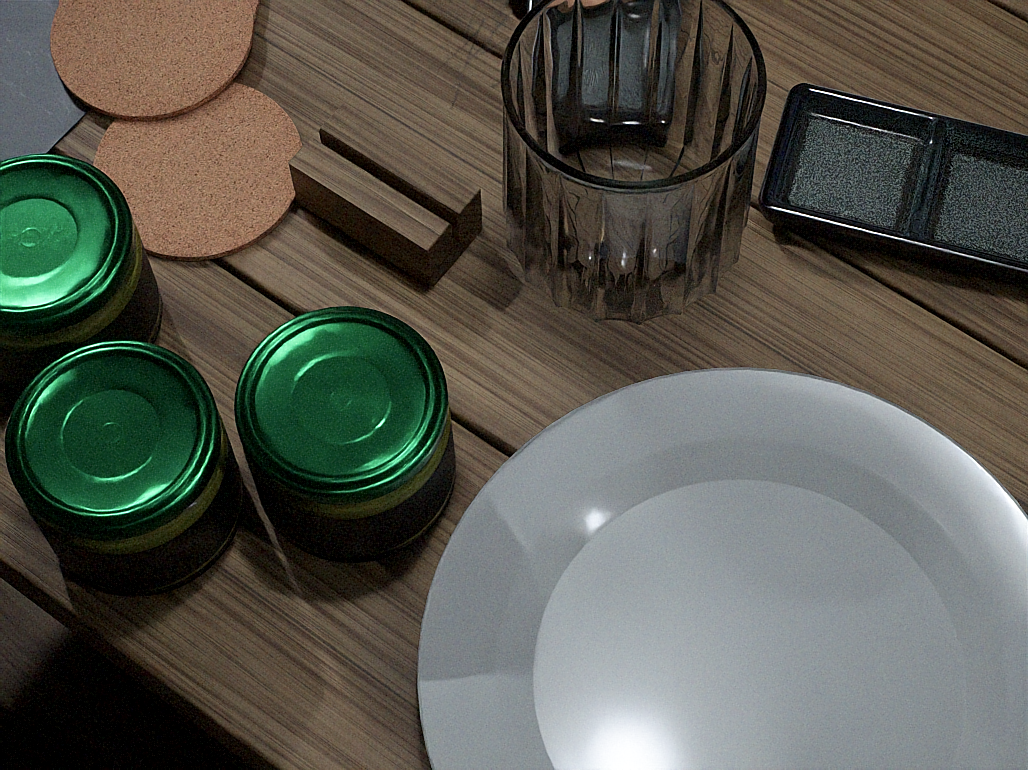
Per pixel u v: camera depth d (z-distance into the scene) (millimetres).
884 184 882
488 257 881
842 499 815
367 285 875
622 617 794
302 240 886
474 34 938
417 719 782
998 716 765
